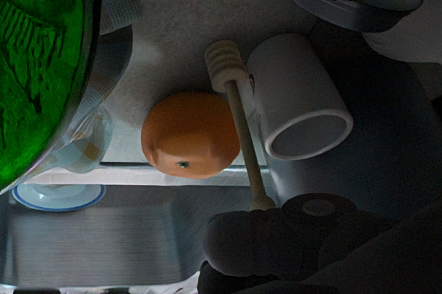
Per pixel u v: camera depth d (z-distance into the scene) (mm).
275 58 207
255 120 289
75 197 760
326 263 66
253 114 282
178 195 777
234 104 204
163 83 250
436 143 193
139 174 354
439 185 181
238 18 203
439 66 232
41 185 717
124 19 175
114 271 777
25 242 780
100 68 182
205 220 657
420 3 128
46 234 792
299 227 69
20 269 758
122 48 188
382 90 210
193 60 232
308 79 192
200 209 675
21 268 759
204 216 660
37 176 350
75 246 788
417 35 157
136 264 787
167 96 262
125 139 307
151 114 252
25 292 783
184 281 757
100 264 779
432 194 180
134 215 827
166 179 365
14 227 780
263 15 201
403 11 122
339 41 217
